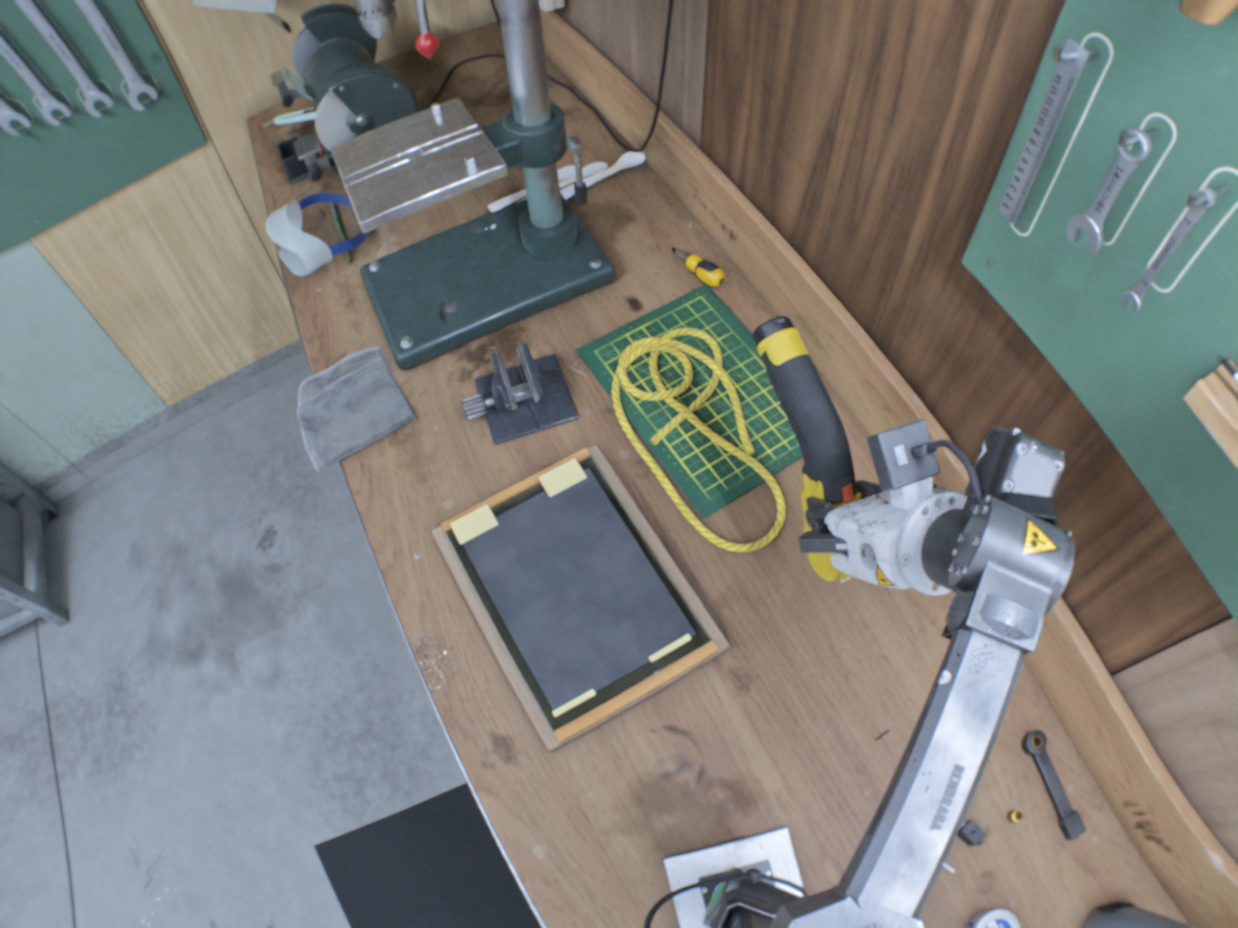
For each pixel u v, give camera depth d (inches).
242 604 69.96
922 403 33.14
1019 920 25.92
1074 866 26.81
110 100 45.12
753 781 29.98
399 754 63.12
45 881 55.40
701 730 31.14
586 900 27.68
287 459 77.91
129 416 73.46
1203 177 14.74
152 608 69.56
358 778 61.94
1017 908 26.20
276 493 75.95
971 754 13.04
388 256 42.79
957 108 22.65
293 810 60.18
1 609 62.10
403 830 59.62
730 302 42.08
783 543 35.15
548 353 40.64
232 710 64.63
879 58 24.85
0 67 40.60
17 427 64.38
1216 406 14.88
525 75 31.97
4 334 55.81
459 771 62.45
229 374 77.83
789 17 28.27
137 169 51.84
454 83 53.92
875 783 29.63
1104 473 23.66
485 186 47.42
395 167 33.12
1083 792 28.44
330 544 73.07
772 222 38.70
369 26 26.20
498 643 32.41
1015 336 25.56
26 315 55.84
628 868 28.34
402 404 39.08
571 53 50.40
